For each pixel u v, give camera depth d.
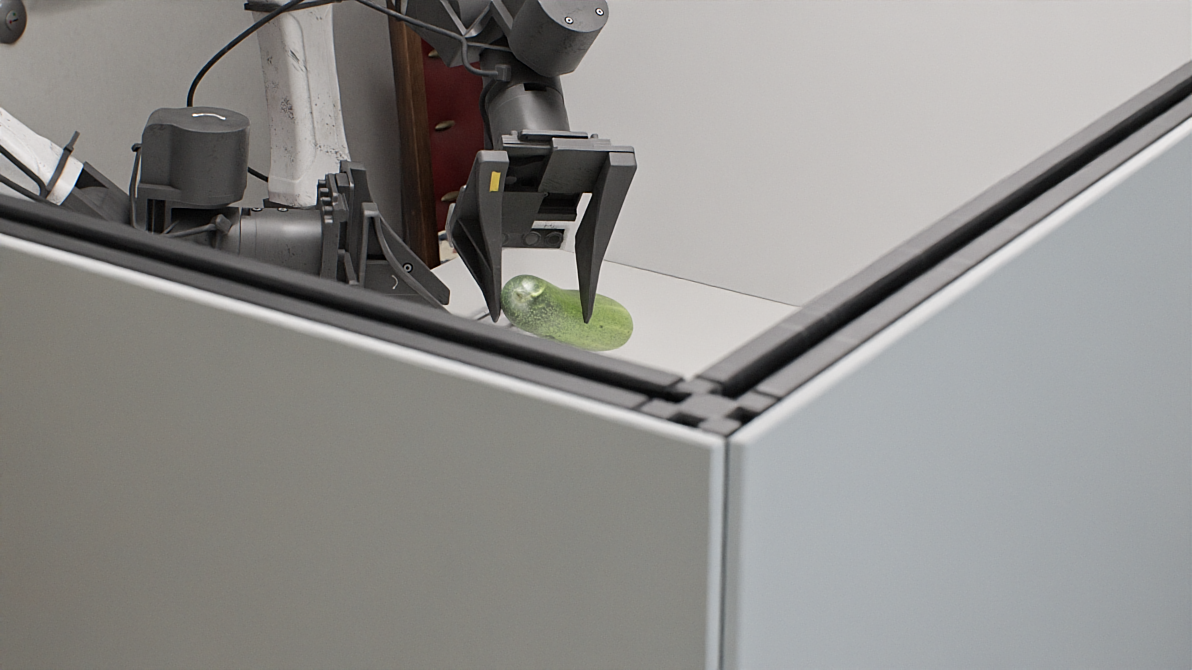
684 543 0.589
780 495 0.598
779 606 0.613
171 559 0.715
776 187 2.117
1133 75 1.875
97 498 0.726
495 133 1.589
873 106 2.028
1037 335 0.737
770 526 0.597
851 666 0.666
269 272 0.688
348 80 3.095
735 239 2.163
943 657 0.729
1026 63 1.927
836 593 0.644
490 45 1.596
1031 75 1.928
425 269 1.600
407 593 0.656
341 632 0.679
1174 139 0.815
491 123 1.599
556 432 0.602
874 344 0.635
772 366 0.632
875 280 0.682
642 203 2.214
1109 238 0.776
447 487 0.633
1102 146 0.821
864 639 0.669
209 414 0.681
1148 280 0.823
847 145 2.057
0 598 0.776
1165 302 0.846
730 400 0.600
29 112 2.537
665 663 0.607
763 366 0.627
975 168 1.989
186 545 0.708
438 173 2.881
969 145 1.985
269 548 0.685
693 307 2.146
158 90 2.733
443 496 0.635
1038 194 0.777
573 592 0.618
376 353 0.631
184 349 0.678
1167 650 0.957
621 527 0.600
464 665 0.653
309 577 0.679
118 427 0.708
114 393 0.704
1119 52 1.875
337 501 0.661
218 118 1.495
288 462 0.668
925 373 0.664
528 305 1.523
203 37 2.791
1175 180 0.824
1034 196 0.774
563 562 0.616
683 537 0.589
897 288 0.693
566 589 0.619
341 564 0.669
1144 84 1.872
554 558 0.618
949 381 0.681
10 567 0.766
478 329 0.645
